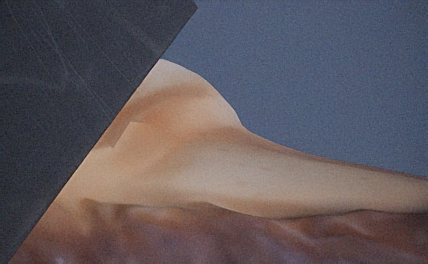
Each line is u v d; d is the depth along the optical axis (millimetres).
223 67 306
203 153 89
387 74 262
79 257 76
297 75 285
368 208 79
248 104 303
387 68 261
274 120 297
